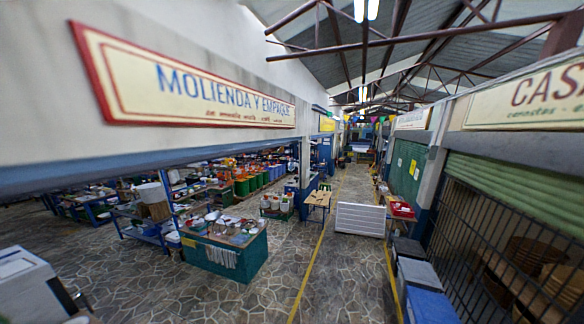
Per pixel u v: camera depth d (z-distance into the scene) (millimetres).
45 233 3299
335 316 1861
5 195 540
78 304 1971
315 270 2470
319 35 2155
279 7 1581
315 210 4313
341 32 2206
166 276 2353
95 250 2847
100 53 620
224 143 1279
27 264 1197
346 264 2584
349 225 3282
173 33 866
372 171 8048
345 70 3356
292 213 4045
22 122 509
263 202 3799
